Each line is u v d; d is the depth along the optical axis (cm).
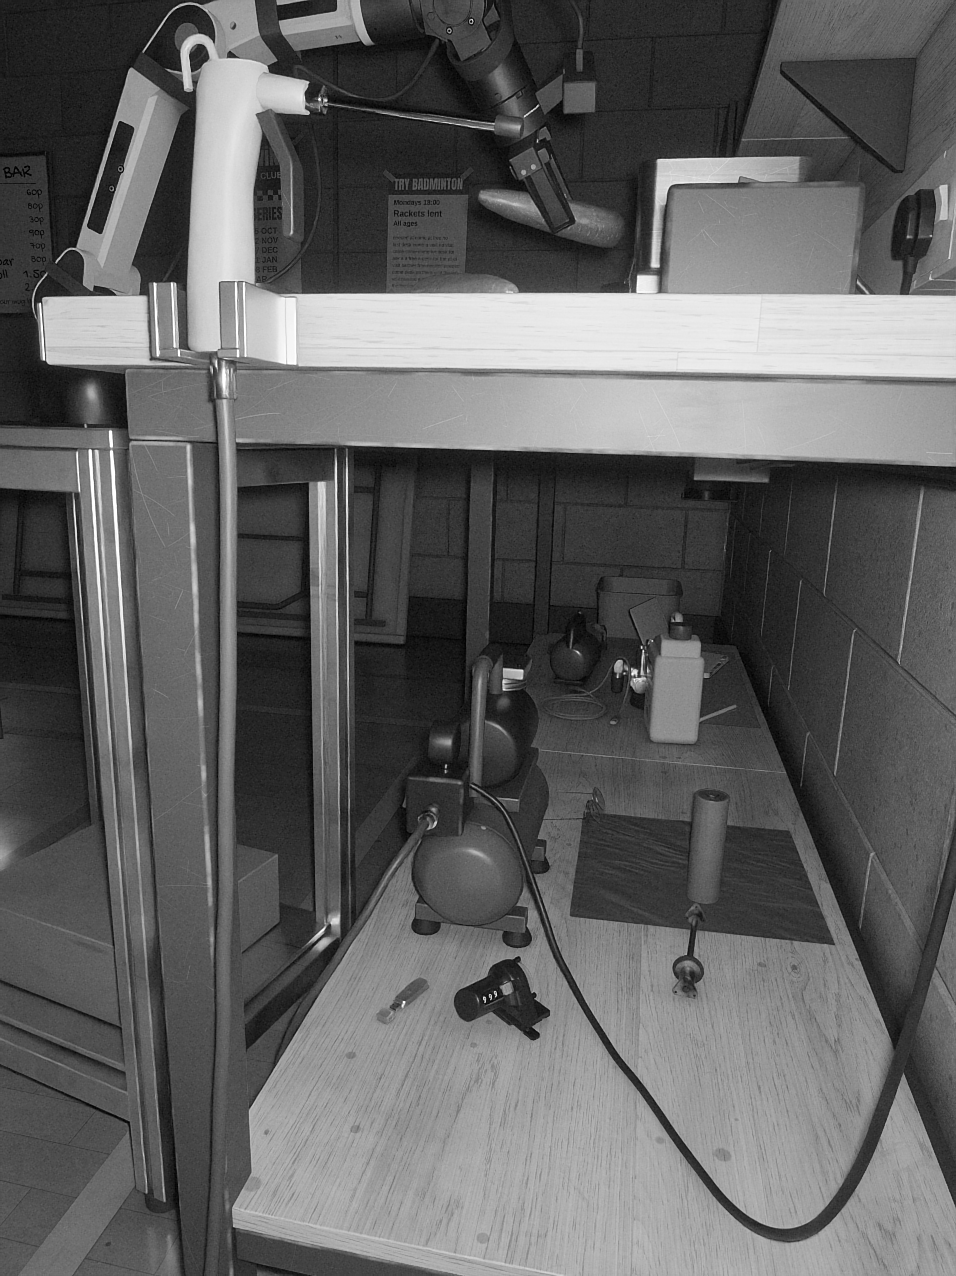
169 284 40.0
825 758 130.3
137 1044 84.5
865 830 105.6
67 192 337.3
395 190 313.4
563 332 41.9
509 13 78.5
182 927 56.2
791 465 148.1
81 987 95.4
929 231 70.3
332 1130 68.7
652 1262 58.1
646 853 116.9
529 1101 72.4
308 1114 70.3
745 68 283.7
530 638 337.8
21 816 178.0
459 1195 63.1
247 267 41.2
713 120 288.9
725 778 144.0
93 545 73.2
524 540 332.1
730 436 43.3
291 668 295.2
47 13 323.7
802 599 158.8
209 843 54.6
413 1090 73.3
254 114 39.4
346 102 38.9
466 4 74.6
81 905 99.6
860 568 117.4
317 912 115.8
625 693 176.7
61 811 181.0
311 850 167.8
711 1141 68.6
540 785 109.2
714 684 199.5
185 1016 57.8
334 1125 69.3
